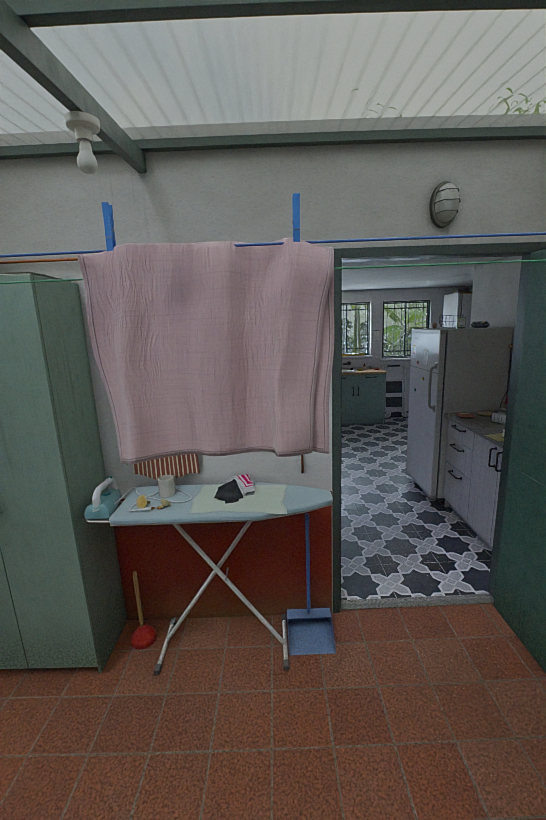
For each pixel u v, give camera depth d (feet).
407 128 5.505
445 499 11.197
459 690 5.685
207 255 1.796
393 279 15.611
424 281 16.919
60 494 5.419
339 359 6.236
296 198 1.758
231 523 6.890
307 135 5.372
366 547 9.419
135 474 6.670
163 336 1.919
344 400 20.031
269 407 1.971
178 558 7.042
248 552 7.025
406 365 21.152
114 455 6.589
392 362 21.108
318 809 4.338
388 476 13.634
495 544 7.392
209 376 1.892
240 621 7.212
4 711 5.601
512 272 10.343
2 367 5.009
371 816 4.253
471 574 8.264
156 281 1.846
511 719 5.229
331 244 5.854
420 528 10.173
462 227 5.812
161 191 5.668
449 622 6.984
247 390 1.994
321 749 4.966
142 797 4.507
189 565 7.076
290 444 1.895
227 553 6.368
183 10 2.774
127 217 5.744
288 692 5.770
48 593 5.783
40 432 5.212
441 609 7.309
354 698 5.638
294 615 6.948
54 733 5.272
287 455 1.896
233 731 5.237
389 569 8.551
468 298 17.811
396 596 7.703
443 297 20.351
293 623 7.104
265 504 5.800
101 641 6.239
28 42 2.837
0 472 5.338
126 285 1.835
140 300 1.875
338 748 4.971
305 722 5.318
